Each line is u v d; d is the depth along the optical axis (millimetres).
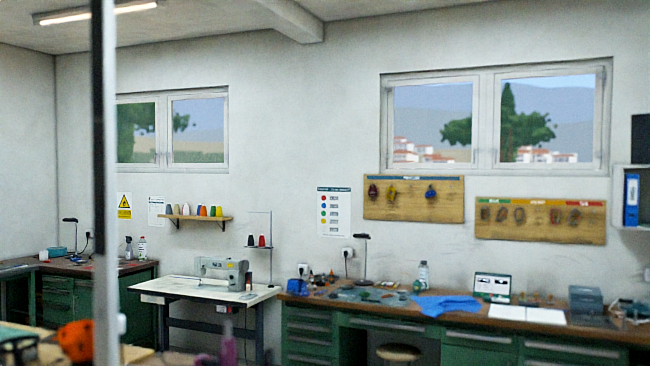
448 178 3672
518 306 3186
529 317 2949
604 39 3256
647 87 3172
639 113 3194
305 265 4136
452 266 3700
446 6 3637
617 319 2964
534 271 3478
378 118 3883
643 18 3166
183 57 4600
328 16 3887
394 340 3900
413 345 3841
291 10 3499
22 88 4938
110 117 2098
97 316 2140
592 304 3035
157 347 4821
